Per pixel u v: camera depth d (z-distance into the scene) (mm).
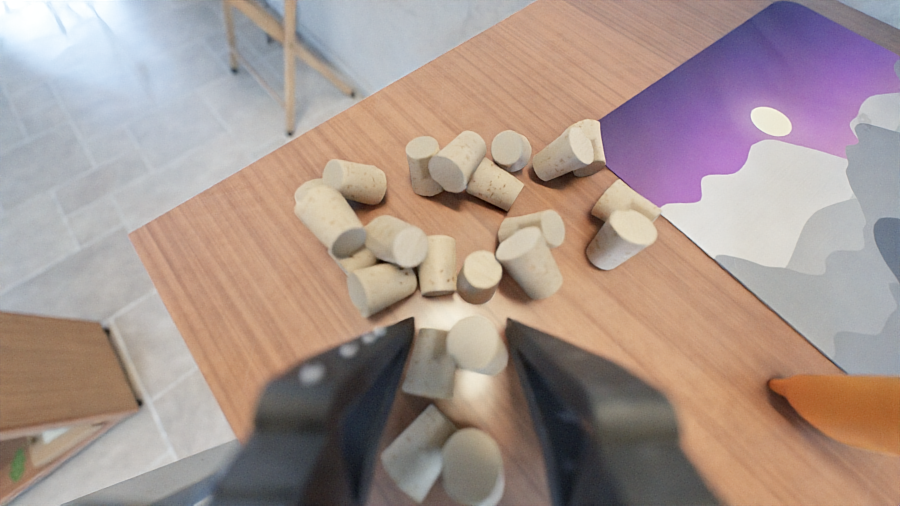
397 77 998
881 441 110
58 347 736
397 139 198
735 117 210
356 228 128
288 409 66
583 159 159
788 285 163
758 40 244
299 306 154
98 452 780
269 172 186
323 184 155
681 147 199
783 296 161
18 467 719
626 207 154
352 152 193
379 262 165
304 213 130
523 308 157
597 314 156
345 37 1111
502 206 169
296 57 1373
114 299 933
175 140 1175
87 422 692
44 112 1214
